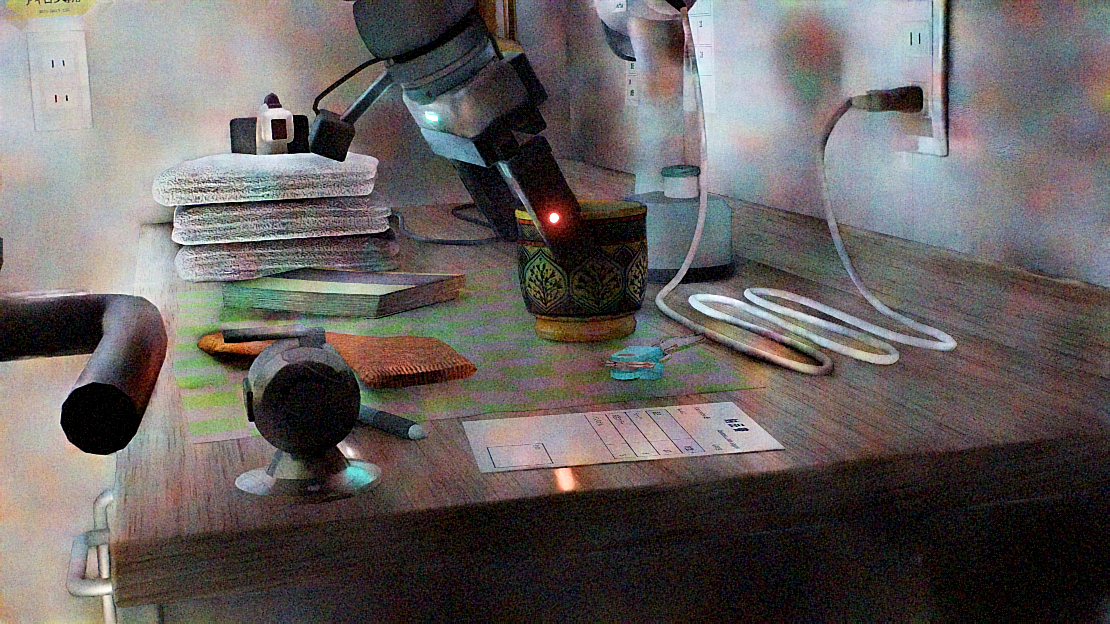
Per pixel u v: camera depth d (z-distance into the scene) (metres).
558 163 2.058
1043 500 0.767
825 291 1.219
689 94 1.594
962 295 1.030
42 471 1.978
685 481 0.718
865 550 0.747
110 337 0.401
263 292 1.233
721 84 1.507
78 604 2.014
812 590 0.743
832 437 0.780
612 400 0.877
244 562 0.673
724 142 1.512
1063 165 0.943
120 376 0.369
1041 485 0.763
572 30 2.026
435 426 0.838
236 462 0.781
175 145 1.956
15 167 1.914
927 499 0.749
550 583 0.711
